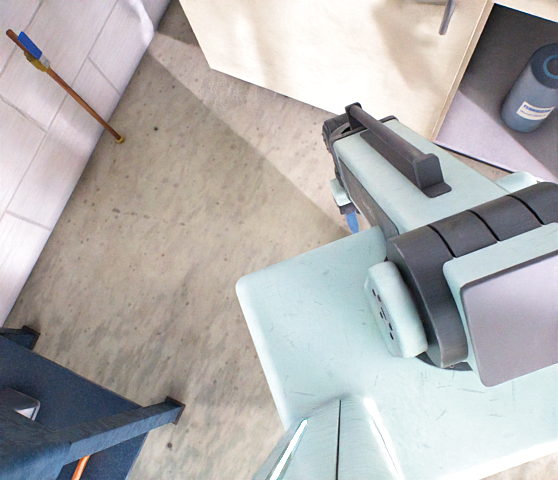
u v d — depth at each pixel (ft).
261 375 4.709
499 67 4.565
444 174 1.723
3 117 4.028
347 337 1.878
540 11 2.570
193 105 5.261
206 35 4.312
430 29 3.047
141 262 5.017
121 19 4.869
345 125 2.693
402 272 1.414
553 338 1.272
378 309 1.577
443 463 1.769
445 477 1.761
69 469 4.132
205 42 4.441
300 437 1.152
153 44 5.434
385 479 0.633
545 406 1.769
